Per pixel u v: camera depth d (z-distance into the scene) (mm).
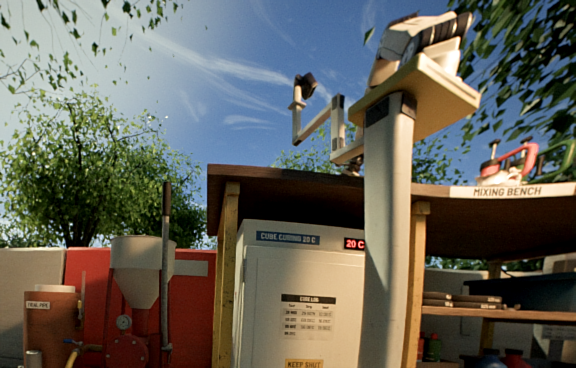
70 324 1187
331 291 778
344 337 783
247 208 977
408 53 632
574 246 1089
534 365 1096
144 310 1257
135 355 1065
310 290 780
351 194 751
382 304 577
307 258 777
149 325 1602
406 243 570
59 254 1632
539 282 879
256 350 794
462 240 1084
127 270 1139
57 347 1149
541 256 1170
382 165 565
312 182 709
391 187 554
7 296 1636
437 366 875
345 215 940
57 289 1177
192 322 1595
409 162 562
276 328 789
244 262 779
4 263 1644
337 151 797
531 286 896
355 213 906
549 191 685
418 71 501
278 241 808
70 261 1628
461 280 1549
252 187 784
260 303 787
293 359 791
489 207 745
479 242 1099
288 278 780
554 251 1135
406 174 559
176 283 1604
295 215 1007
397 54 685
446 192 694
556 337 1333
